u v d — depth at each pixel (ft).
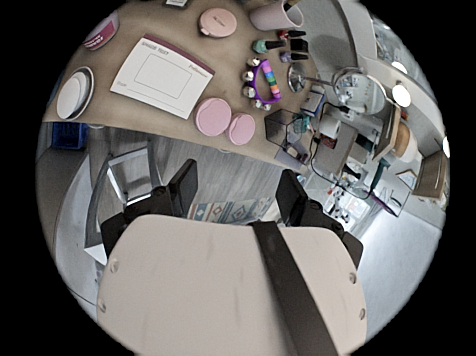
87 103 0.212
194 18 0.307
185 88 0.561
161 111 0.577
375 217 7.261
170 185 0.239
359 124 1.726
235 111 0.886
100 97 0.280
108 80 0.264
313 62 1.044
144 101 0.459
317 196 12.155
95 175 1.774
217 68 0.619
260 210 8.724
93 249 0.518
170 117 0.631
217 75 0.650
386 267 2.145
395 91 0.326
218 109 0.727
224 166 4.581
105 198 2.176
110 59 0.193
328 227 0.211
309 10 0.302
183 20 0.287
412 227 1.668
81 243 0.649
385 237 3.955
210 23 0.353
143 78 0.386
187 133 0.755
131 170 2.521
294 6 0.254
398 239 2.475
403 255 1.401
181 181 0.253
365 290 2.374
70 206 0.570
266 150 1.365
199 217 5.119
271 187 7.906
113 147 1.940
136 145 2.356
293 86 1.042
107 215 2.343
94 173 1.736
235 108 0.871
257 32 0.555
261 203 8.185
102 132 1.578
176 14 0.229
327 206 11.549
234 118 0.858
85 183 1.238
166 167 3.196
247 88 0.769
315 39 0.666
